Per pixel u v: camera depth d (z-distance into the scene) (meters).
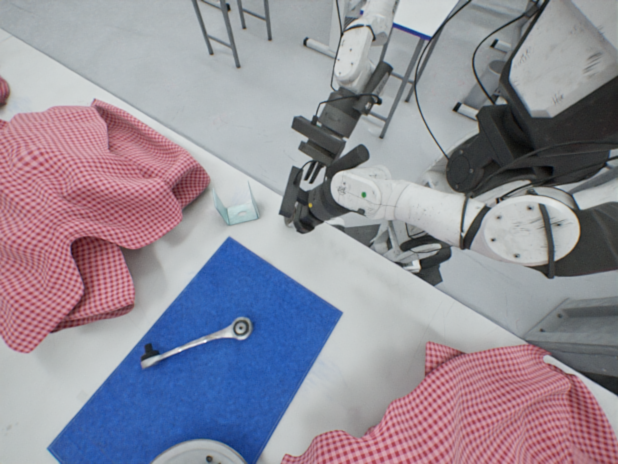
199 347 0.572
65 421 0.519
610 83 0.252
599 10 0.240
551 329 1.310
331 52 2.104
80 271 0.531
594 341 0.995
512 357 0.515
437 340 0.589
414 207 0.359
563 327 1.298
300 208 0.587
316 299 0.617
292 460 0.405
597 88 0.263
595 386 0.557
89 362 0.561
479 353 0.507
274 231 0.690
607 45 0.240
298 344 0.577
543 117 0.323
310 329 0.590
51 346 0.572
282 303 0.612
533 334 1.288
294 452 0.505
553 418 0.485
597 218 0.215
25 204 0.474
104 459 0.493
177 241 0.675
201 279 0.632
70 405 0.530
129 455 0.496
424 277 1.245
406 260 0.849
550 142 0.329
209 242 0.675
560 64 0.286
